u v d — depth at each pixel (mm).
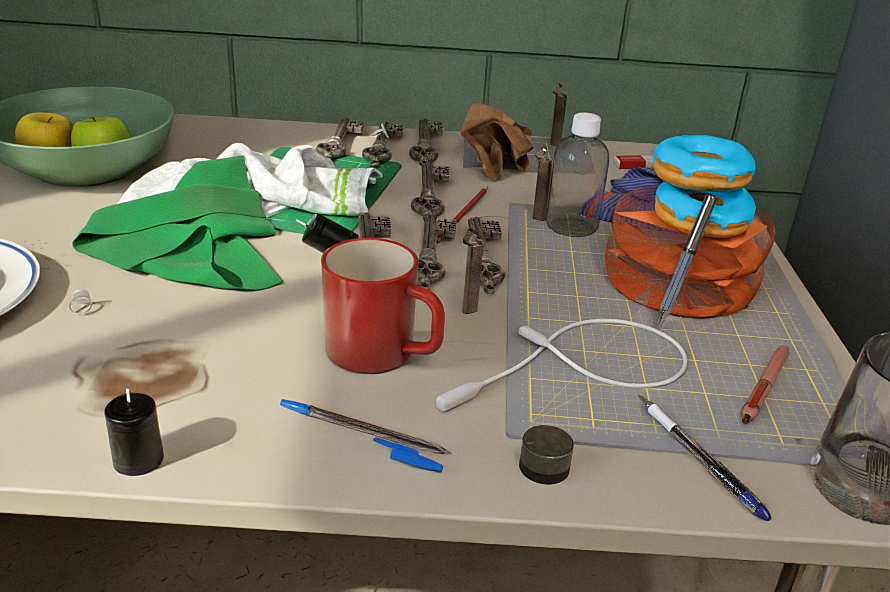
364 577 1488
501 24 1619
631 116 1699
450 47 1644
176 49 1663
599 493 629
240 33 1644
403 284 706
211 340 773
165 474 622
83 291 797
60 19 1642
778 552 606
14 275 830
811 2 1580
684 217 812
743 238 830
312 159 1065
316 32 1638
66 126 1044
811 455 673
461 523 602
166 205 939
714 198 788
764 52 1628
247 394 708
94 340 763
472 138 1160
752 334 825
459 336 801
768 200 1779
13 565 1470
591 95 1681
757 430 697
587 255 950
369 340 720
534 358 769
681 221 818
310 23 1630
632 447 672
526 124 1715
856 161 1534
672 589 1501
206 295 840
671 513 615
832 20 1595
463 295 867
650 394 732
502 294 872
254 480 621
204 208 946
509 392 724
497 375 736
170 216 932
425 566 1517
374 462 645
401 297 711
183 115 1284
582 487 633
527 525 601
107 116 1159
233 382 721
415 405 707
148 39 1656
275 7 1617
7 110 1091
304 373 737
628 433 685
